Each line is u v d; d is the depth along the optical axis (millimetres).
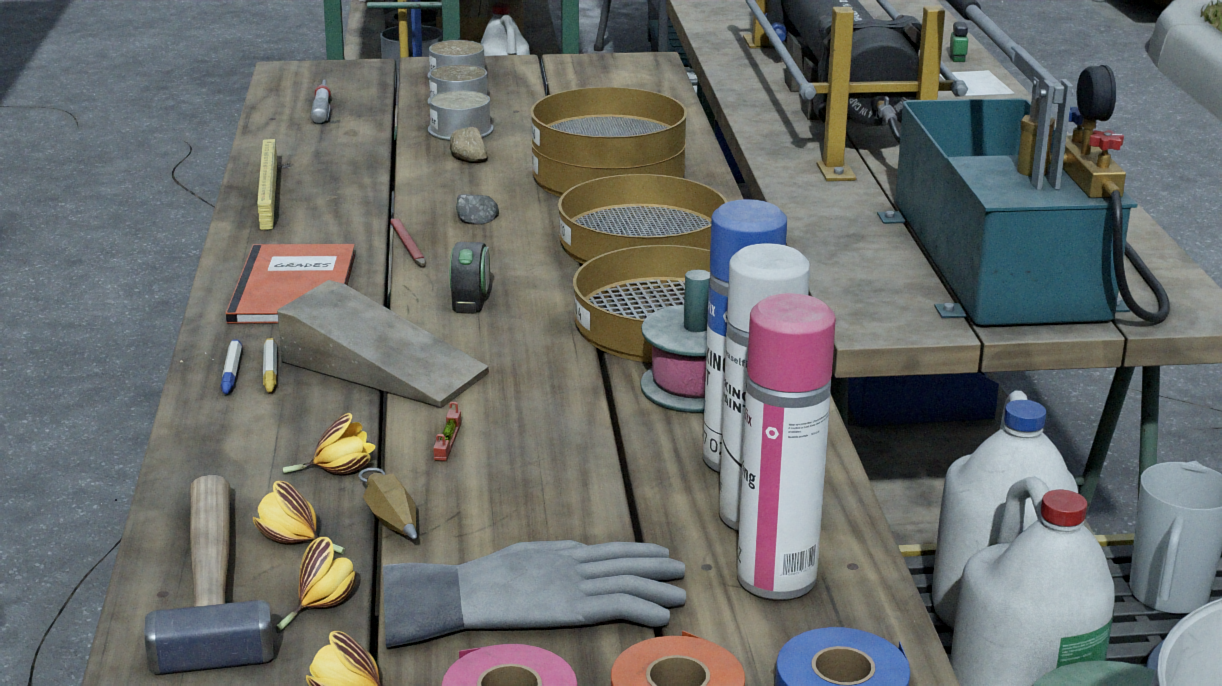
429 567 1441
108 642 1375
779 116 3145
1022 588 1757
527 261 2055
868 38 2873
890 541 1518
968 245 2372
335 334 1770
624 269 1971
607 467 1628
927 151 2558
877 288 2477
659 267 1982
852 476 1617
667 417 1716
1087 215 2298
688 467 1630
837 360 2312
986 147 2737
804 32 3173
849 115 2899
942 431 2962
